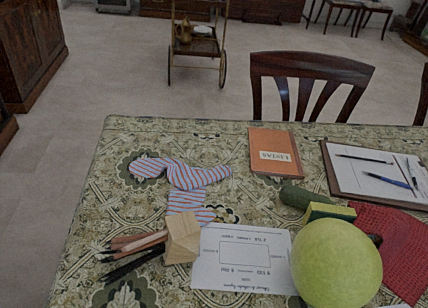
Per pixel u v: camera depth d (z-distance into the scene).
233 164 0.831
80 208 0.658
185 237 0.536
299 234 0.528
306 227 0.527
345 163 0.863
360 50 4.023
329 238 0.479
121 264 0.575
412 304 0.572
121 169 0.768
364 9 4.236
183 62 3.110
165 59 3.115
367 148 0.941
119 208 0.675
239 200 0.731
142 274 0.565
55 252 1.368
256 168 0.808
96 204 0.672
